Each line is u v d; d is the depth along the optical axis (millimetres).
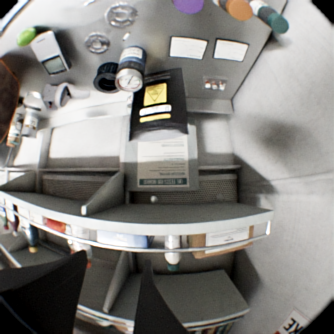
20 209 281
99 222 207
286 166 231
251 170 398
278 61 183
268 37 172
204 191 492
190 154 472
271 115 272
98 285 283
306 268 94
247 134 413
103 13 134
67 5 74
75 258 59
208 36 213
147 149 480
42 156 534
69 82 324
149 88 326
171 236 265
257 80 297
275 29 85
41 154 525
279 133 250
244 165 446
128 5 127
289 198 214
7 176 514
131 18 165
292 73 155
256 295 209
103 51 242
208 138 559
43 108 414
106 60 278
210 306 204
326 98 87
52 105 326
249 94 361
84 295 211
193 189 450
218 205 360
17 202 217
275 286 157
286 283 127
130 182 462
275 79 219
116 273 300
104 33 190
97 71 311
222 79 348
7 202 306
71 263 54
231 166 468
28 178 433
